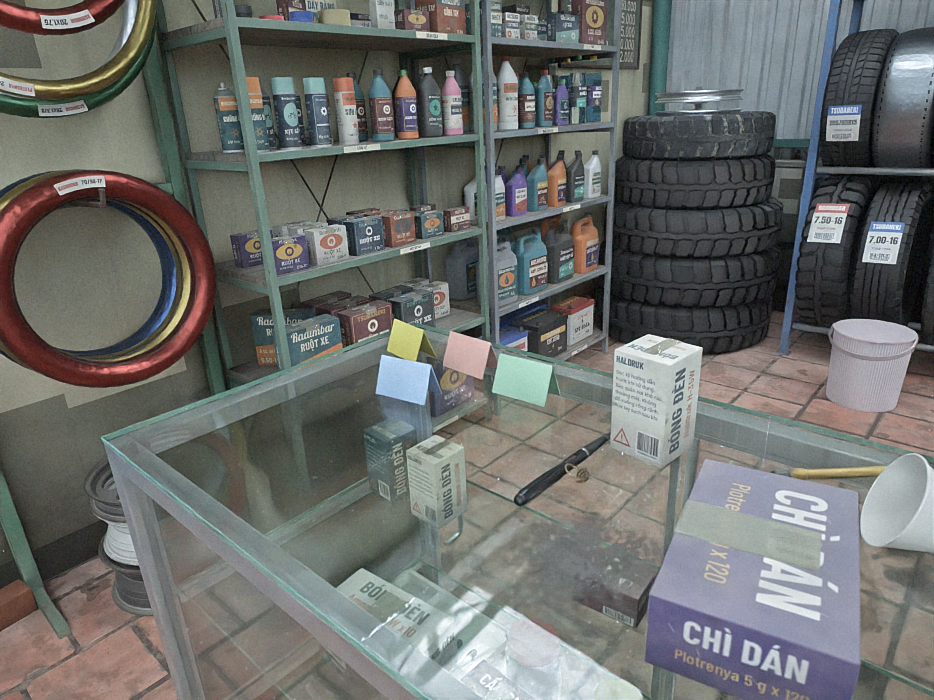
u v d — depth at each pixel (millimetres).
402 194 2730
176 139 1977
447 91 2297
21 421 1819
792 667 313
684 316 3340
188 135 2002
